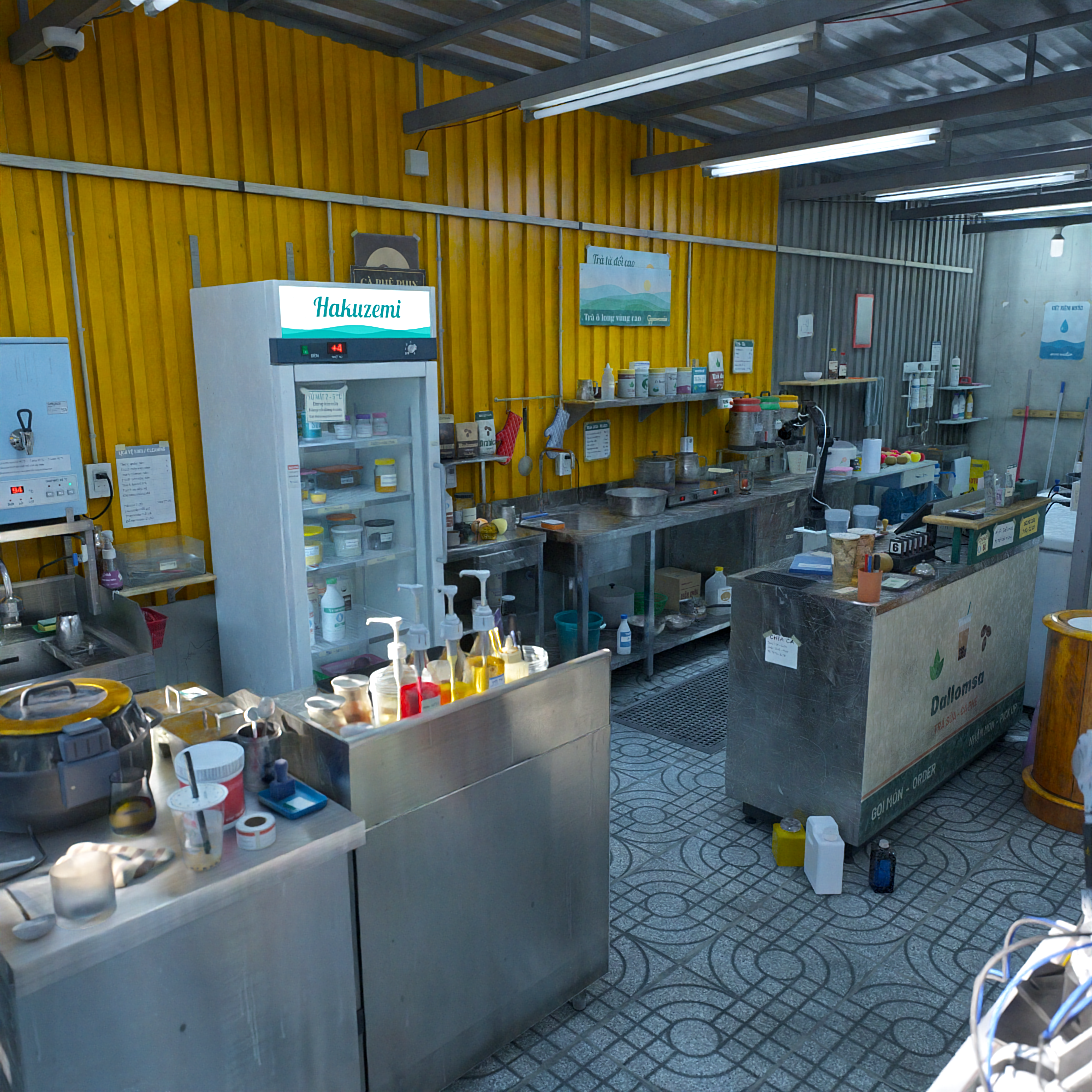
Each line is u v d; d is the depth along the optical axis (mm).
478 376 4566
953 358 8494
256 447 3144
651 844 3264
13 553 3218
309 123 3784
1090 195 6278
